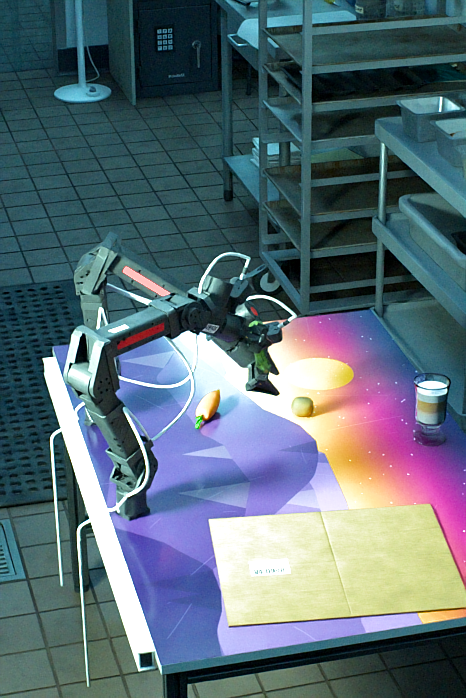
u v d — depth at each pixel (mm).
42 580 4356
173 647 2936
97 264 3465
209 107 7874
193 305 3239
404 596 3062
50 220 6621
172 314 3205
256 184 6395
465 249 4828
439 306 5442
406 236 5144
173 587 3103
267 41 5729
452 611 3024
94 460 3529
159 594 3083
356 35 5488
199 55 7947
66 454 4106
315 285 6021
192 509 3350
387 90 5316
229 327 3339
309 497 3387
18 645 4098
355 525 3282
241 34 5897
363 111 5557
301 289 5428
